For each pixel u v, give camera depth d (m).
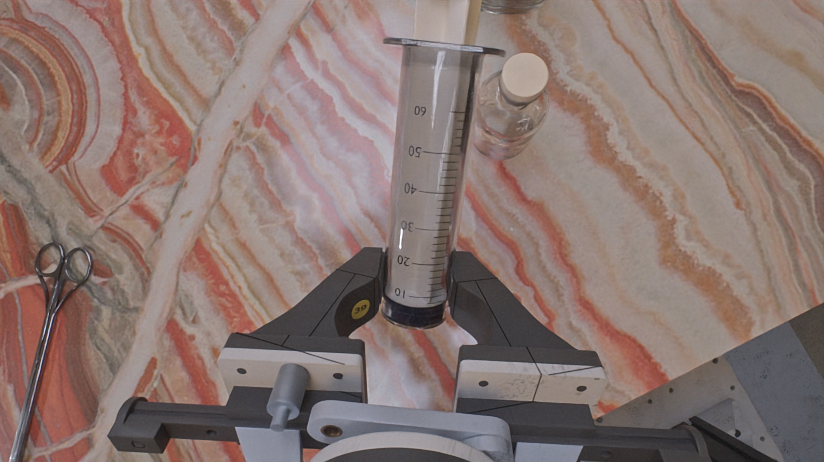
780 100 0.347
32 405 0.358
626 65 0.356
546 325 0.343
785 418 0.650
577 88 0.357
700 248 0.341
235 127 0.371
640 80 0.355
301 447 0.133
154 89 0.378
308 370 0.132
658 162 0.349
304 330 0.153
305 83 0.371
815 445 0.645
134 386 0.358
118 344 0.362
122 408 0.135
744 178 0.344
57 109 0.382
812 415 0.649
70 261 0.370
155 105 0.377
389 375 0.347
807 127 0.344
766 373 0.657
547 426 0.130
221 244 0.364
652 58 0.356
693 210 0.344
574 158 0.353
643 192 0.347
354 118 0.366
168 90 0.377
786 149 0.344
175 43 0.381
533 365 0.131
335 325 0.162
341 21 0.373
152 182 0.371
